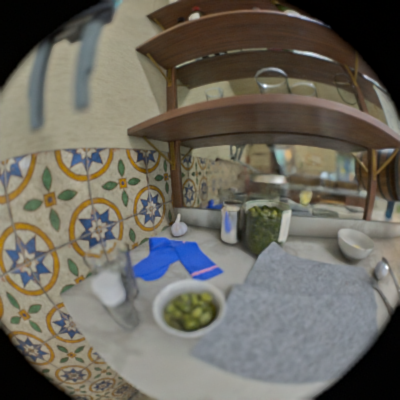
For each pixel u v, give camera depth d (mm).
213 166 461
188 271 279
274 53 210
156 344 120
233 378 63
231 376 67
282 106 168
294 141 316
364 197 215
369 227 204
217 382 61
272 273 238
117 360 79
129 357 90
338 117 120
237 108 209
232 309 174
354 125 108
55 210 180
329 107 111
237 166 424
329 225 307
